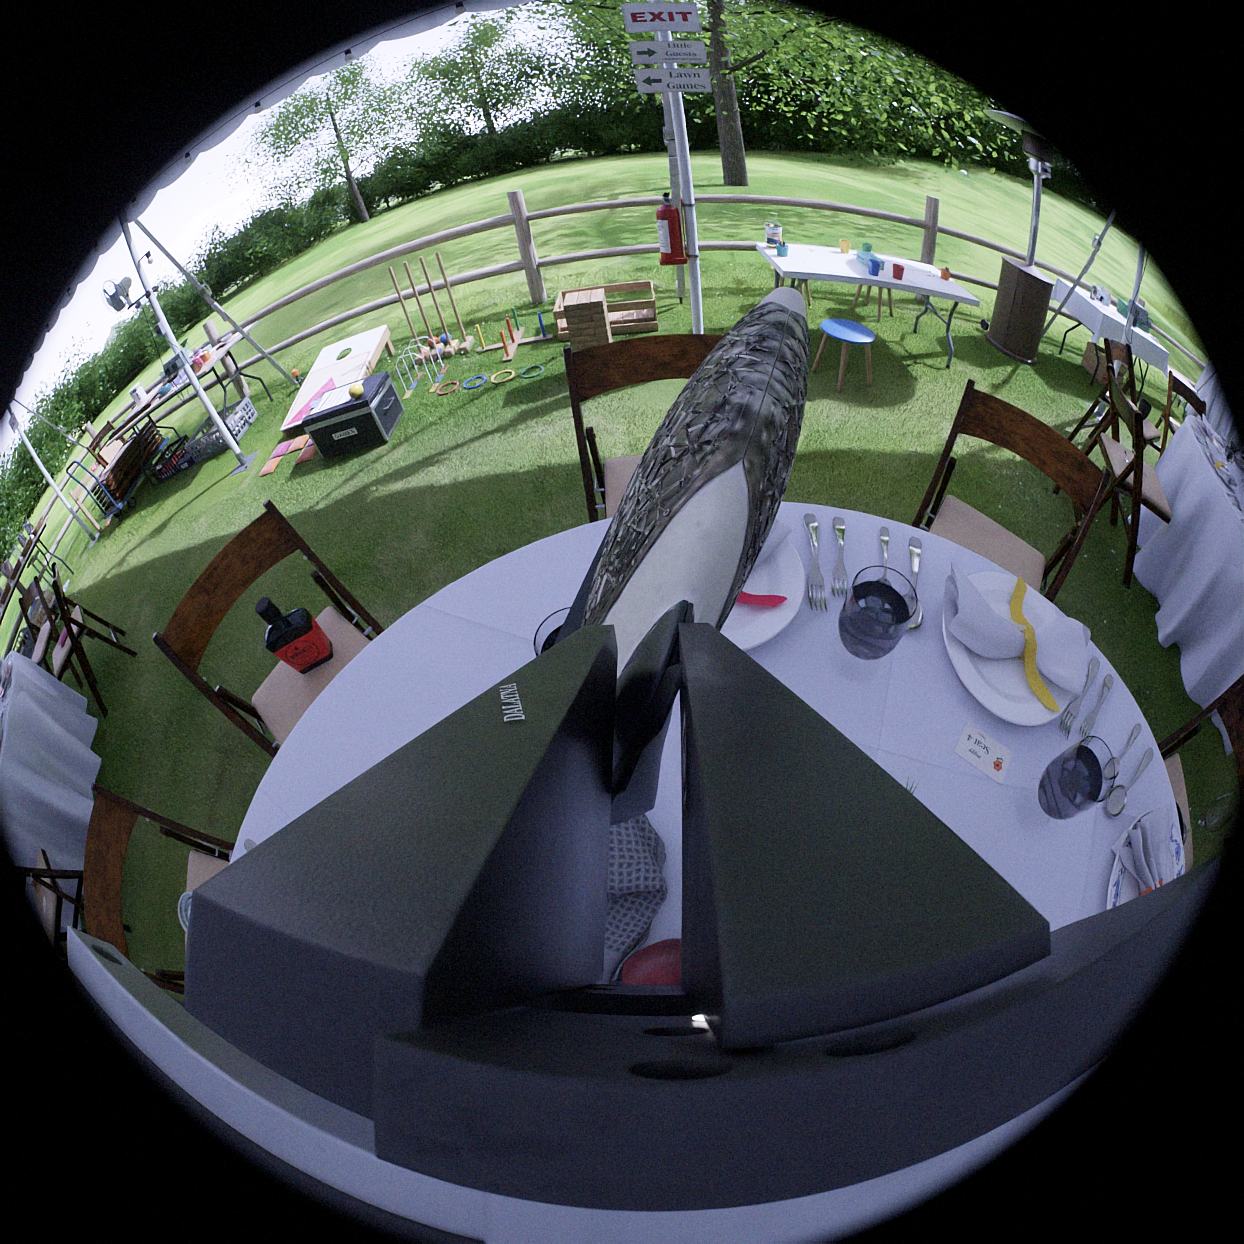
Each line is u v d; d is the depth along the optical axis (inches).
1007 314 86.42
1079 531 32.51
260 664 67.24
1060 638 20.01
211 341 114.05
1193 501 34.97
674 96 43.72
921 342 97.53
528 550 30.17
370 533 78.94
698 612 4.77
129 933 40.83
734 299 112.46
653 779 4.62
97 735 64.43
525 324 118.14
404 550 74.79
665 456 6.18
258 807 22.87
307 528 83.43
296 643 38.89
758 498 5.28
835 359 92.68
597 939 2.85
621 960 17.06
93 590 97.17
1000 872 16.49
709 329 103.95
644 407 87.29
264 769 57.11
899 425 77.50
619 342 43.44
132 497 116.66
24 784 33.35
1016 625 22.75
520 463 82.02
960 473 70.62
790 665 24.00
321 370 112.23
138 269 46.08
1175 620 42.56
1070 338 109.18
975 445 74.41
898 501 68.36
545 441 85.11
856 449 75.55
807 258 81.07
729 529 4.93
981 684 20.98
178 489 112.39
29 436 273.55
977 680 21.13
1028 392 84.94
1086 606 53.58
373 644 27.96
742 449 5.21
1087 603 53.75
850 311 107.95
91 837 21.58
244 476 102.49
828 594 25.88
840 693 22.83
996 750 19.68
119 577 94.24
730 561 5.10
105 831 23.30
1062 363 95.64
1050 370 92.31
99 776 58.23
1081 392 86.46
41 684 49.95
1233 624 27.95
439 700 25.40
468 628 27.63
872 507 68.19
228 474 106.15
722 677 2.68
